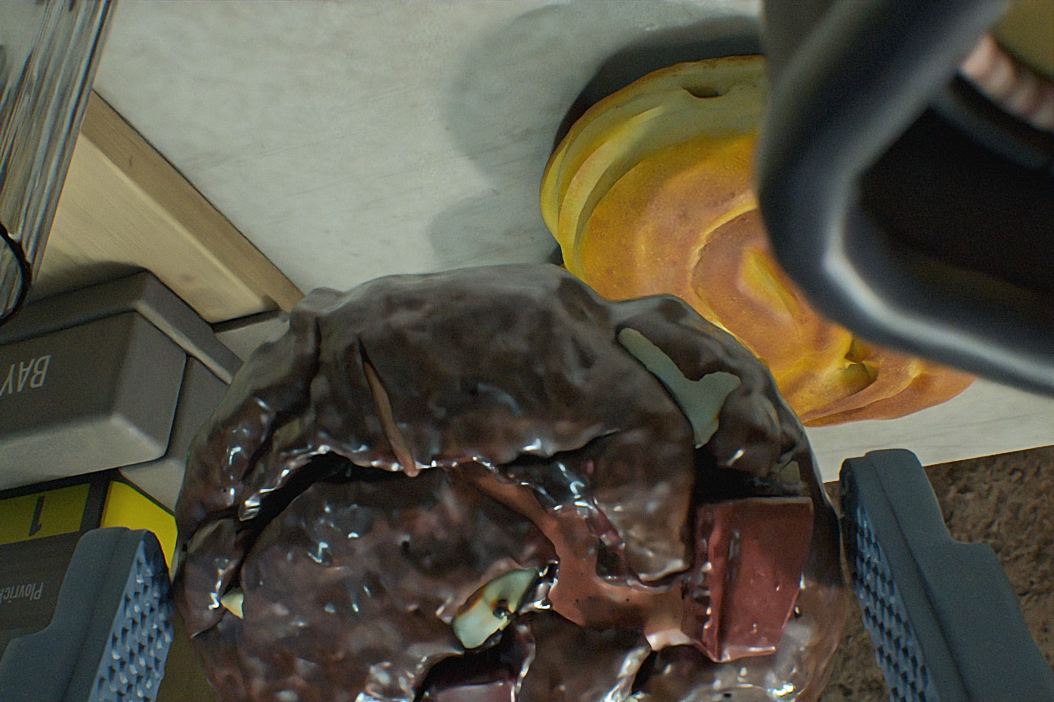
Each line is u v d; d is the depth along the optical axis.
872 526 0.200
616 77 0.381
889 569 0.191
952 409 0.506
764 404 0.202
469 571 0.199
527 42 0.373
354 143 0.411
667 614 0.203
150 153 0.414
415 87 0.390
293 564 0.204
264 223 0.445
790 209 0.056
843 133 0.052
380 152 0.413
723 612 0.200
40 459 0.433
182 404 0.439
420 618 0.202
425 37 0.374
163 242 0.426
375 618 0.203
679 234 0.359
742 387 0.203
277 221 0.444
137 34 0.380
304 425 0.202
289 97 0.396
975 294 0.063
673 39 0.368
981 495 1.027
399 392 0.198
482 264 0.455
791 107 0.053
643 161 0.355
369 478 0.202
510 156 0.411
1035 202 0.068
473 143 0.407
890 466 0.209
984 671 0.170
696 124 0.352
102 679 0.191
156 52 0.385
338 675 0.208
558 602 0.202
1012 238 0.067
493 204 0.429
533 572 0.199
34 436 0.422
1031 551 1.009
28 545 0.444
